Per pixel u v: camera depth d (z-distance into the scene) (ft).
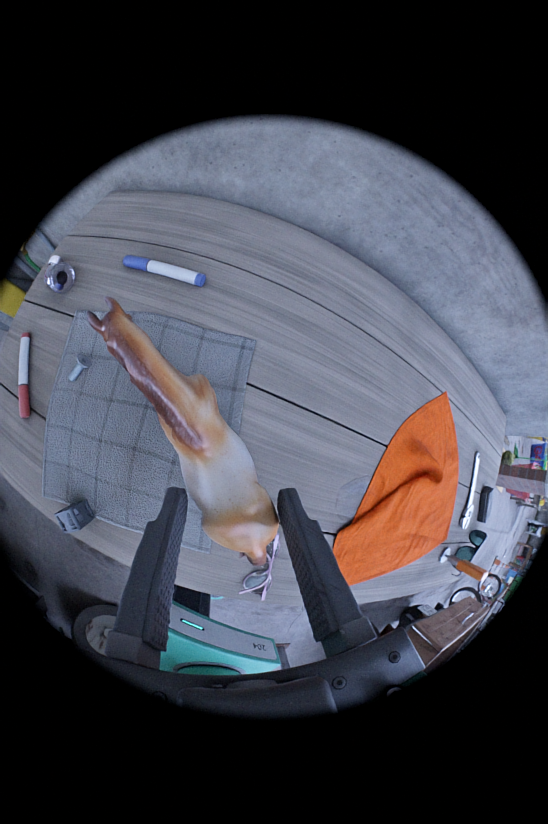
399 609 4.412
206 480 0.358
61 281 0.554
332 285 0.869
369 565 0.894
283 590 0.797
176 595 1.700
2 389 0.492
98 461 0.645
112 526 0.648
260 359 0.790
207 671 0.594
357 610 0.178
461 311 0.851
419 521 0.975
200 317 0.743
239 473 0.379
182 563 0.707
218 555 0.741
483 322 0.790
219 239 0.756
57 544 2.498
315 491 0.831
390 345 0.933
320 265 0.860
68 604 2.322
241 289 0.777
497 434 1.282
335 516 0.851
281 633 3.526
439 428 1.009
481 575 0.643
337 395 0.857
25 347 0.509
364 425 0.885
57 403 0.598
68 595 2.378
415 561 0.993
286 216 0.822
